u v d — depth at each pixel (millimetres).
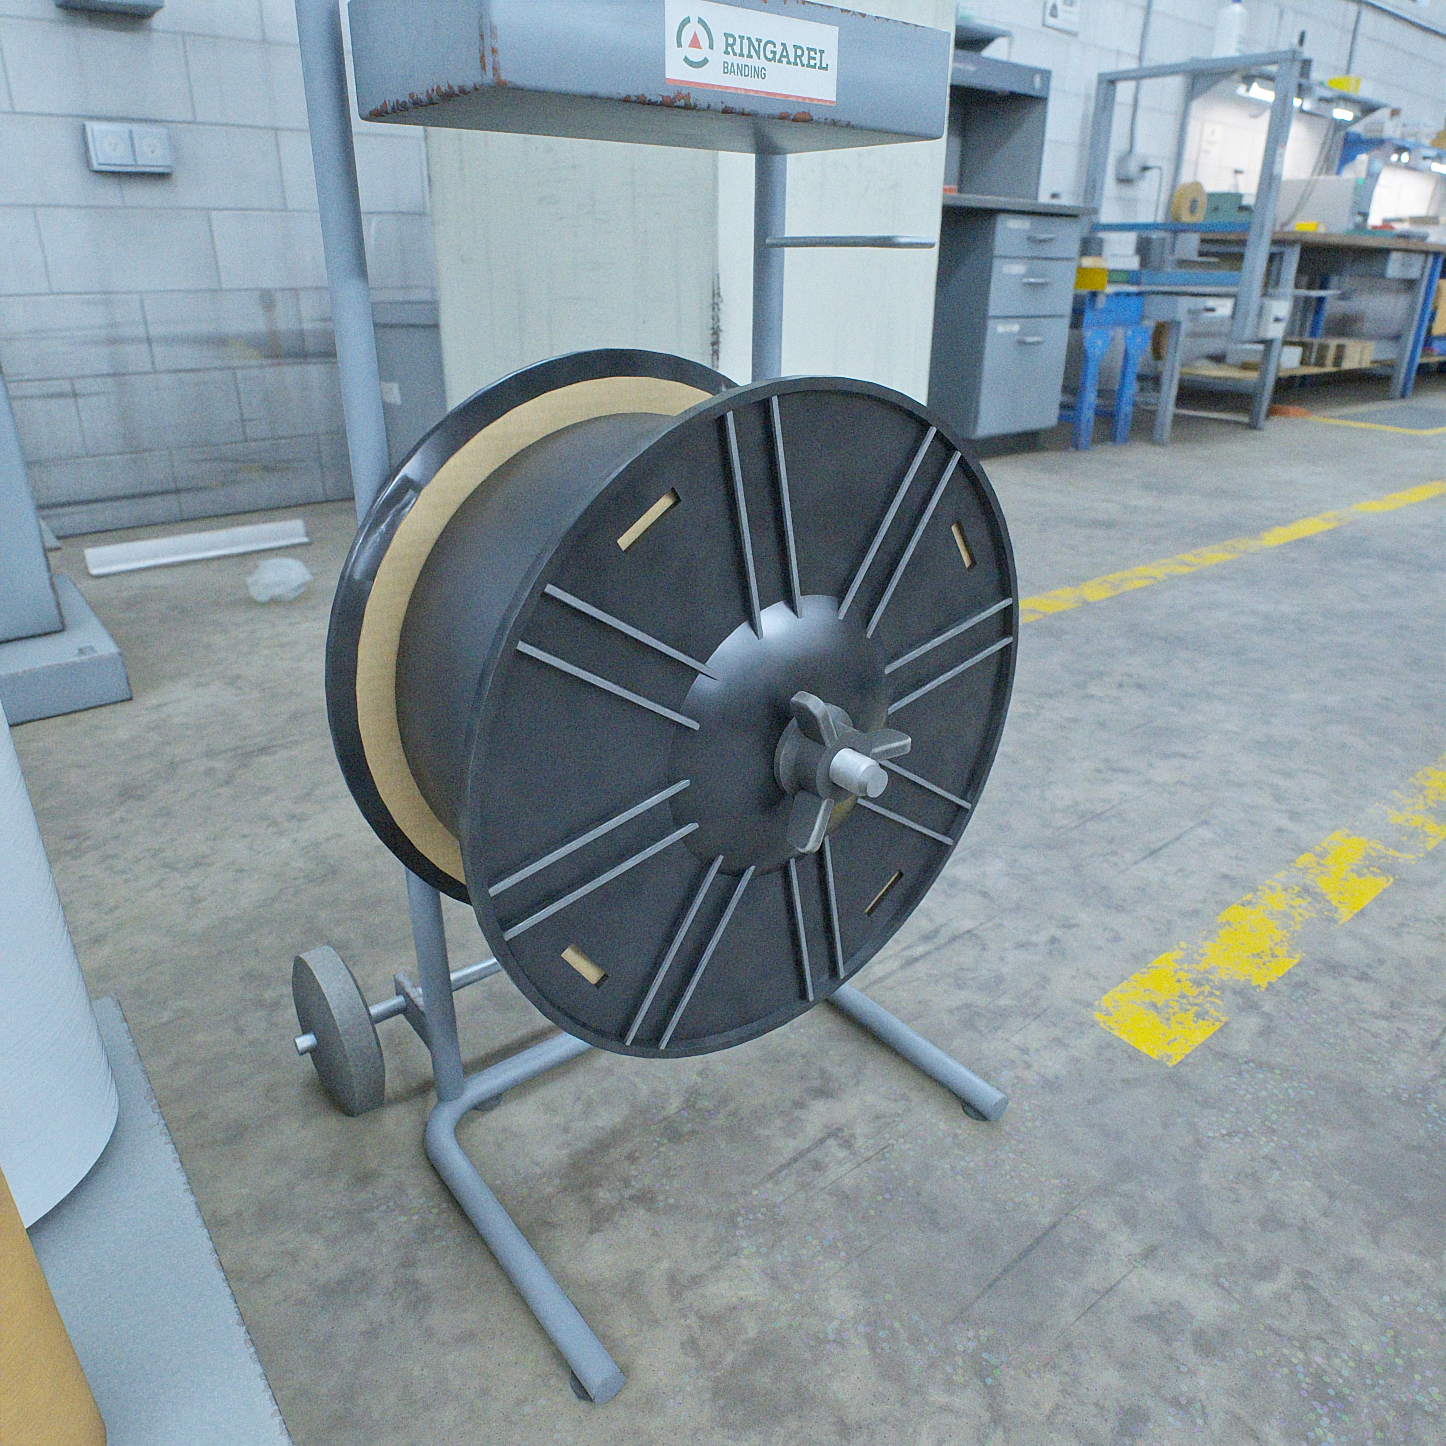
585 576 538
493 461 692
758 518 599
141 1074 801
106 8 2391
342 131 593
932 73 631
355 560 658
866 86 603
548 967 609
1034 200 3894
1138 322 4213
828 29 574
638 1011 662
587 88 501
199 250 2721
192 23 2546
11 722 1627
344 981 846
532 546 606
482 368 2254
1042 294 3801
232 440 2925
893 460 653
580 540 529
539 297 1999
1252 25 5278
